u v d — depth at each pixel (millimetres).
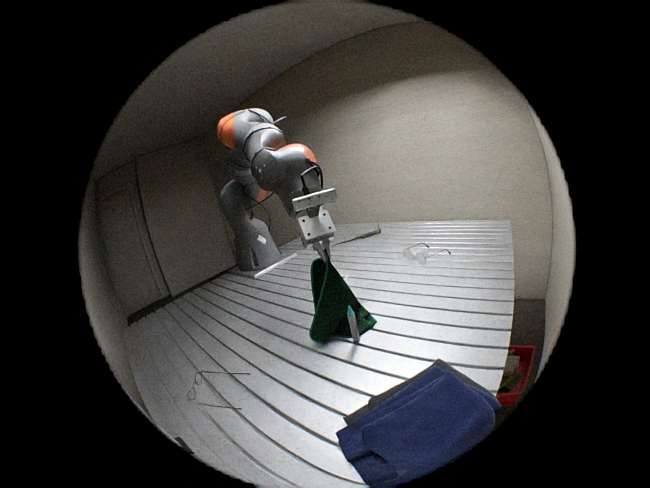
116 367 840
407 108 1667
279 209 3122
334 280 571
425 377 350
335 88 1978
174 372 524
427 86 1471
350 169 2246
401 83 1591
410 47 1356
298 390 433
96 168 1833
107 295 1901
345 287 588
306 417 361
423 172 1813
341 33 1504
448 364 377
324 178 2482
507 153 1287
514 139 1193
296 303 799
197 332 722
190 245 3848
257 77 2179
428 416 270
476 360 373
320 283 603
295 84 2225
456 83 1302
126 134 1831
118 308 2441
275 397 421
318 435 325
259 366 524
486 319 471
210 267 4146
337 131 2167
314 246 571
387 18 1144
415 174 1864
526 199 1302
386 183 2067
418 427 260
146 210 3189
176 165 3532
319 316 568
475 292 588
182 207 3701
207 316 827
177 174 3569
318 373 473
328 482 205
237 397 427
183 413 362
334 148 2265
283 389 441
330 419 348
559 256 935
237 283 1100
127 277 3085
